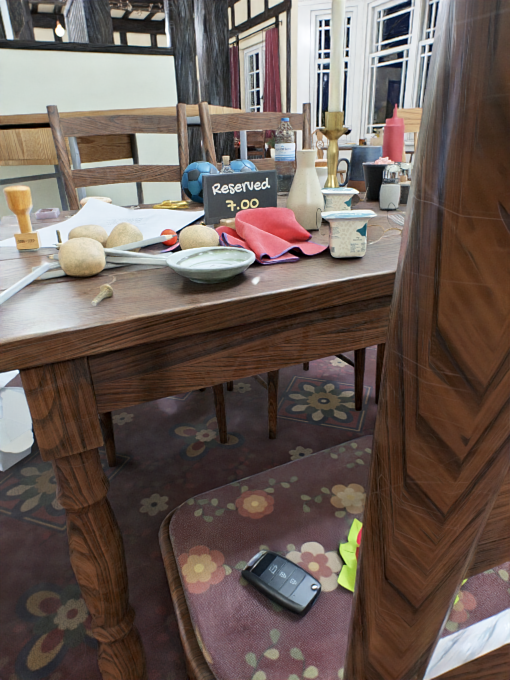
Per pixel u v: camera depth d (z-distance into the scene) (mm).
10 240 724
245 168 1057
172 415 1589
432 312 86
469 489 104
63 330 379
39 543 1098
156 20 8921
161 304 427
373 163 1058
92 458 474
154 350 468
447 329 85
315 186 703
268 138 7067
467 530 112
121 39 8883
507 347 83
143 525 1140
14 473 1334
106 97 2473
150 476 1305
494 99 66
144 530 1126
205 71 3470
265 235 582
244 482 615
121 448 1427
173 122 1404
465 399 90
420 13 4842
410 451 103
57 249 646
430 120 76
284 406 1621
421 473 105
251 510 569
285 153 1101
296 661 404
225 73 3509
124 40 8909
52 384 417
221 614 446
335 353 575
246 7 6889
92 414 444
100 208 938
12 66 2256
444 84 72
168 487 1262
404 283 91
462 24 67
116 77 2460
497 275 77
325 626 432
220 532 538
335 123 785
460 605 447
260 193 768
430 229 82
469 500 106
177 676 818
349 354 1986
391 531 120
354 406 1608
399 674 151
